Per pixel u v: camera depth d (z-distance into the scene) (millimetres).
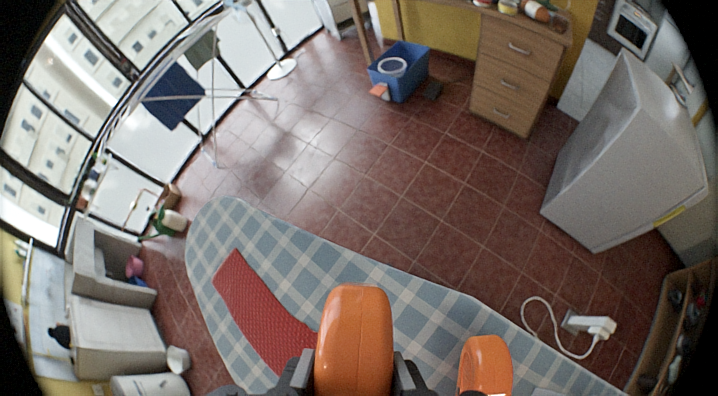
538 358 180
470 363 159
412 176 1276
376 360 84
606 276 747
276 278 302
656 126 217
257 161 1637
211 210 385
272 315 279
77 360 413
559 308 803
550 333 772
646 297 553
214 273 332
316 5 1845
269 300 289
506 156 1171
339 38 2031
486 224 1074
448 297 241
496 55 824
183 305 1351
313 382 85
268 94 1962
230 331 288
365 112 1542
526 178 1094
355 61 1824
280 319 275
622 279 690
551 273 882
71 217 961
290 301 285
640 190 382
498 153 1191
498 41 750
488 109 1161
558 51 563
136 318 1138
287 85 1934
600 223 660
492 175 1156
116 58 842
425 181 1245
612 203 541
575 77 1227
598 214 644
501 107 1076
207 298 319
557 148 1092
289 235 322
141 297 1312
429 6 1215
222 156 1797
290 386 71
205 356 1159
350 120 1547
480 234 1066
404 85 1355
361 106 1575
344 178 1380
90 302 780
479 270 1005
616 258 750
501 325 211
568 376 152
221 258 339
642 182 360
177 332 1281
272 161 1591
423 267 1085
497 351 147
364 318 99
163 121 1234
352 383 79
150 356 1018
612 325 452
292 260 306
